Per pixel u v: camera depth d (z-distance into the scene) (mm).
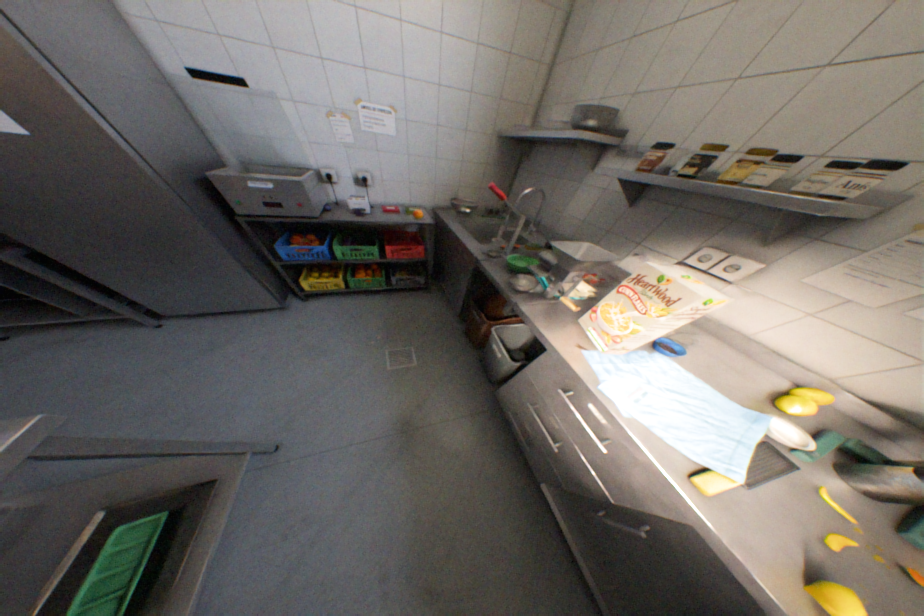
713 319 770
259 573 711
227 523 789
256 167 1250
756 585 307
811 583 304
